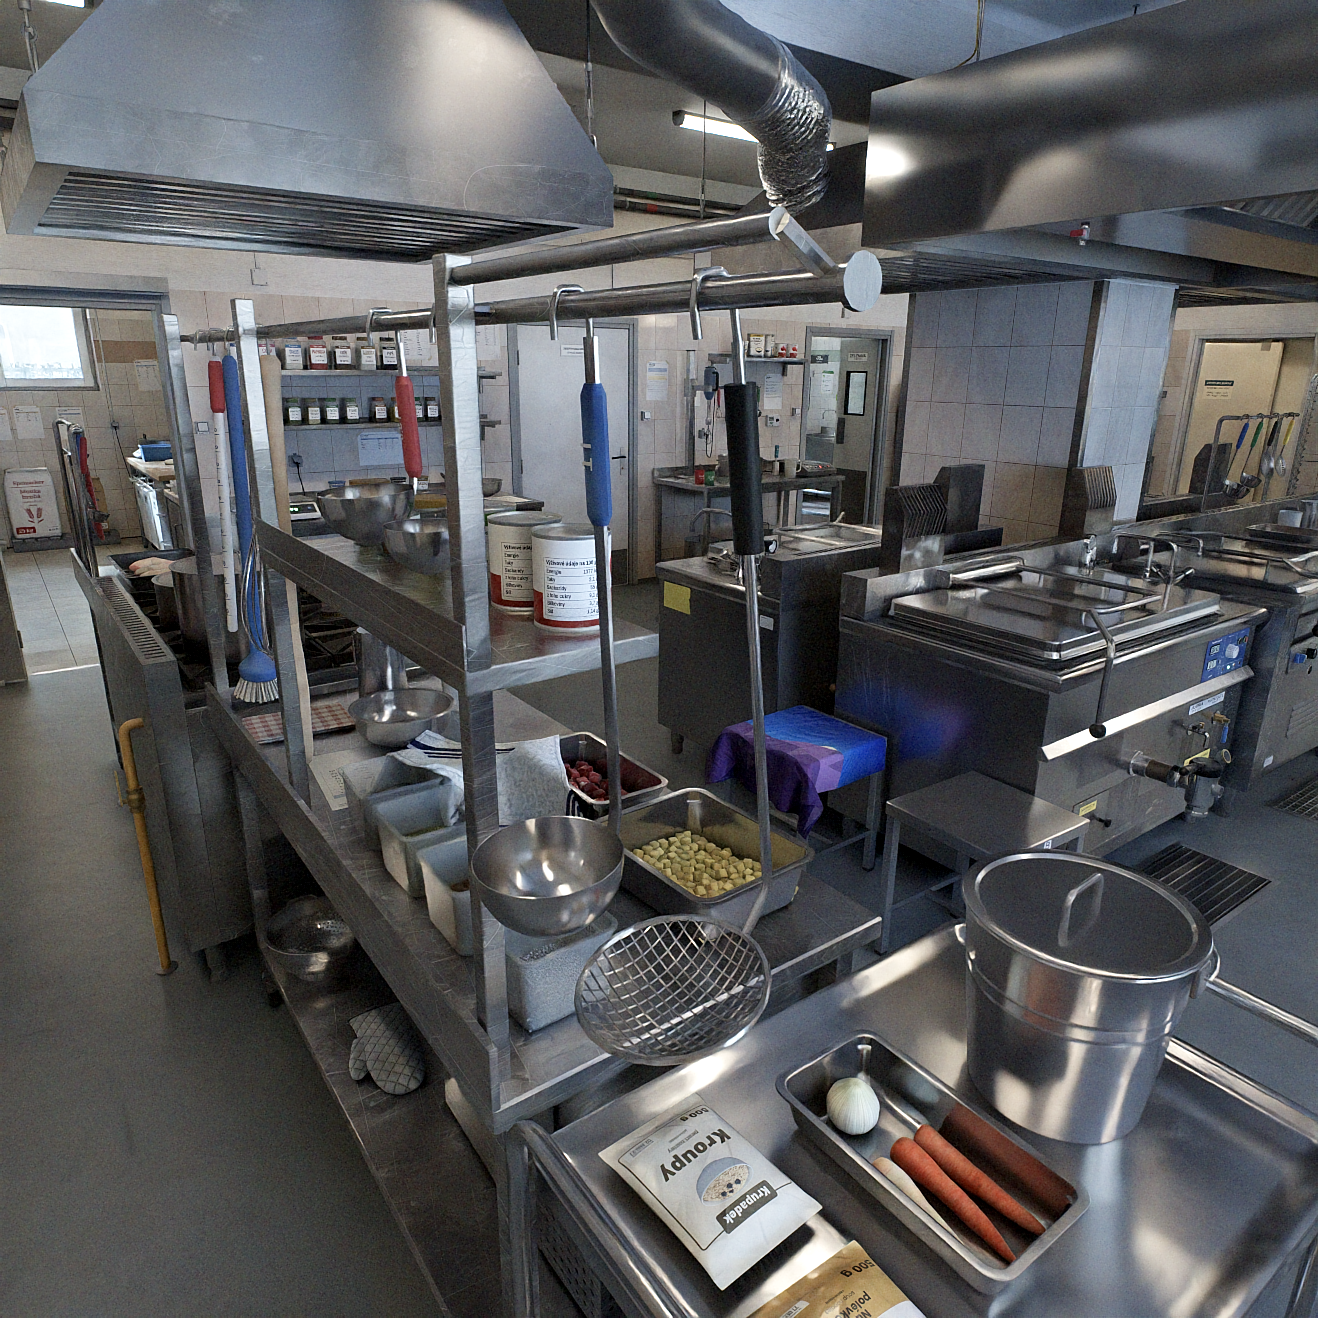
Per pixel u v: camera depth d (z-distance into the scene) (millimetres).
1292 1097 2284
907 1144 1052
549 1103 1154
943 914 3035
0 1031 2462
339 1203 1968
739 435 686
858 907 1526
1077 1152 1089
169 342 2017
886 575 3174
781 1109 1148
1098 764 2936
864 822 3330
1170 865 3362
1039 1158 1001
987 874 1193
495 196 2388
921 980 1393
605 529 868
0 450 8542
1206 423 10302
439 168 2287
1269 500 5146
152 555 3854
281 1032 2469
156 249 5050
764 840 828
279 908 2677
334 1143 2119
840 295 537
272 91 2034
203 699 2405
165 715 2359
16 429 8574
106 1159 2070
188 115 1954
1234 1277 936
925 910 3057
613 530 7324
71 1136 2131
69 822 3579
